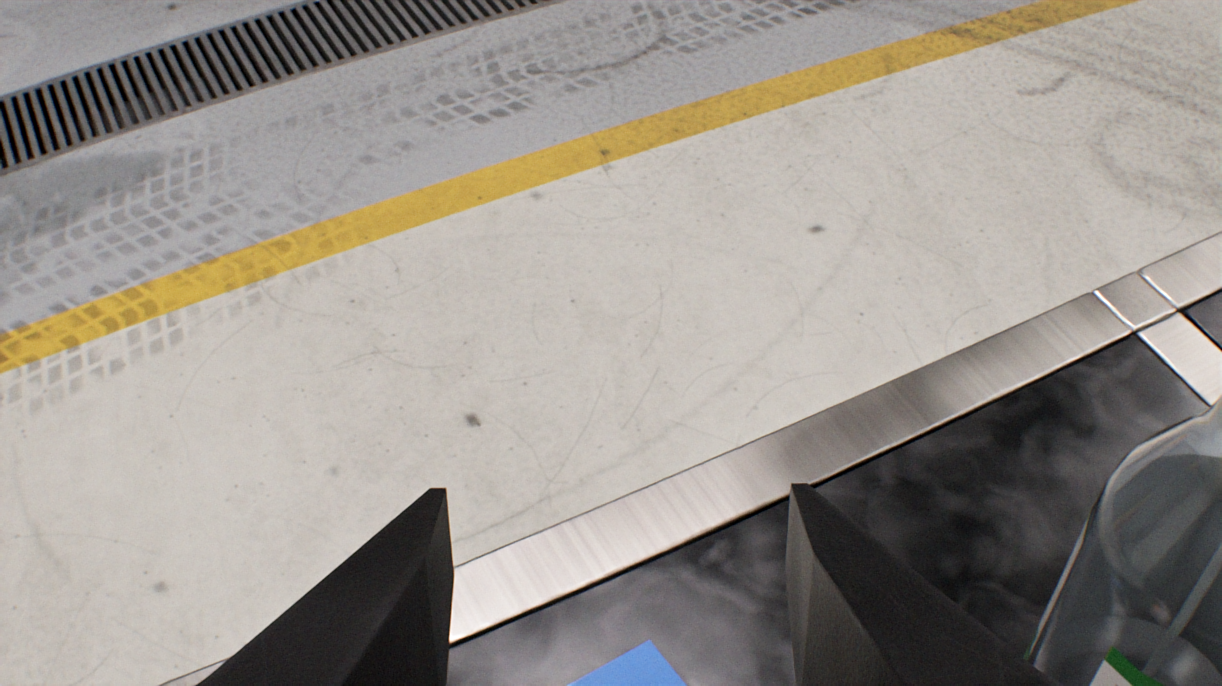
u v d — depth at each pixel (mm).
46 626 1395
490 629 463
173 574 1450
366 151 1983
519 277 1792
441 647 118
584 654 454
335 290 1773
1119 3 2332
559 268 1805
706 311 1749
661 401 1639
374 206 1894
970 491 503
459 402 1636
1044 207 1909
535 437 1598
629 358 1689
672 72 2131
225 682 89
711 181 1937
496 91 2091
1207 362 552
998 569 478
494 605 467
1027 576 475
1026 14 2288
